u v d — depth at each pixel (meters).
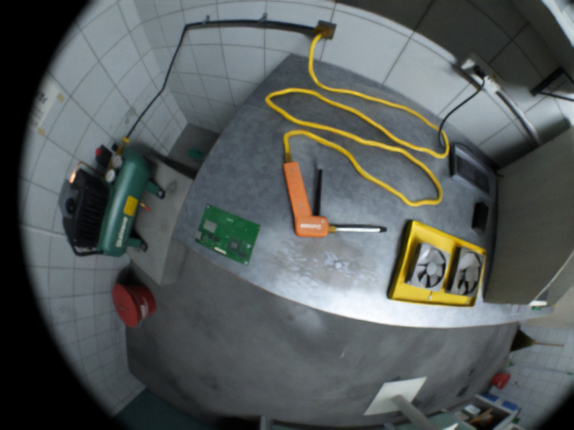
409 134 0.478
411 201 0.416
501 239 0.438
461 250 0.391
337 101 0.460
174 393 0.497
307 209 0.354
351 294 0.351
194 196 0.337
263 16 0.348
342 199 0.396
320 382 0.883
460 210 0.454
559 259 0.178
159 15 0.236
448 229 0.430
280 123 0.414
